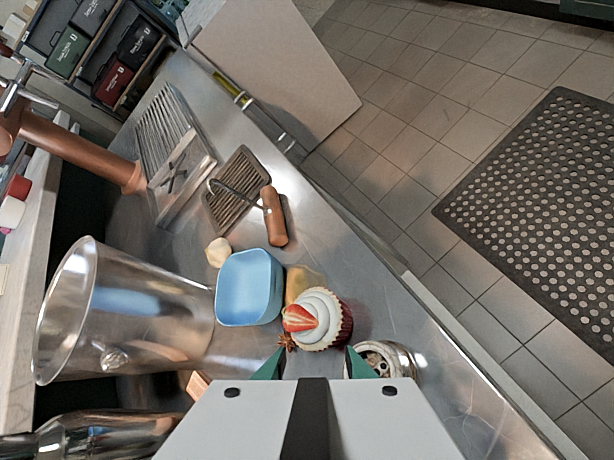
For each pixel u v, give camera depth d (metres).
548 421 0.746
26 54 2.662
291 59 1.341
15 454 0.267
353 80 1.793
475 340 0.909
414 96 1.492
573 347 0.848
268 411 0.104
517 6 1.272
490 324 0.997
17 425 0.349
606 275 0.850
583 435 0.773
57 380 0.318
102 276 0.329
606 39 1.051
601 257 0.870
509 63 1.250
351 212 0.773
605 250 0.875
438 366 0.269
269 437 0.089
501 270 1.027
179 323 0.404
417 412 0.099
